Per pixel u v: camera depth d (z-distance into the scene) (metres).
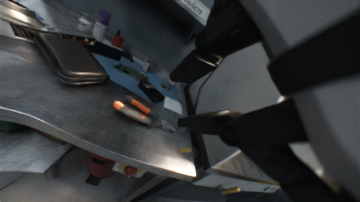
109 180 0.581
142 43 0.625
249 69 0.265
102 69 0.227
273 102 0.161
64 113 0.128
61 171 0.460
